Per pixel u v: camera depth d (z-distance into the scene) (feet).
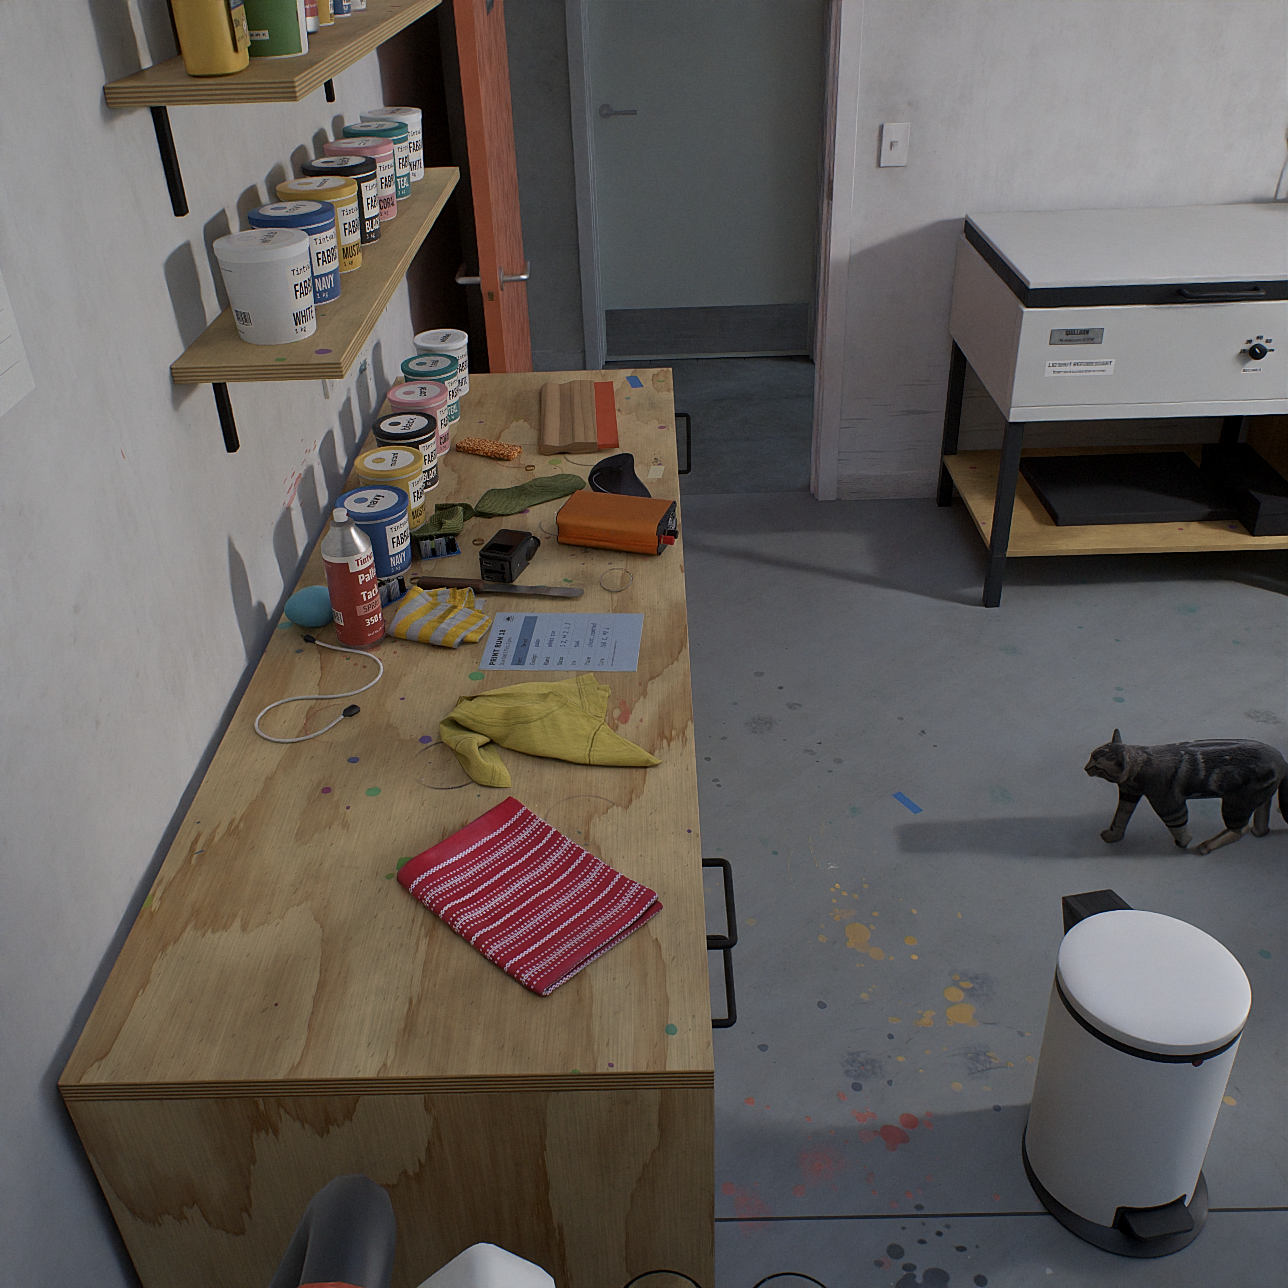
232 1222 3.965
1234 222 11.193
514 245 11.014
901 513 13.182
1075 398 10.335
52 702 3.768
